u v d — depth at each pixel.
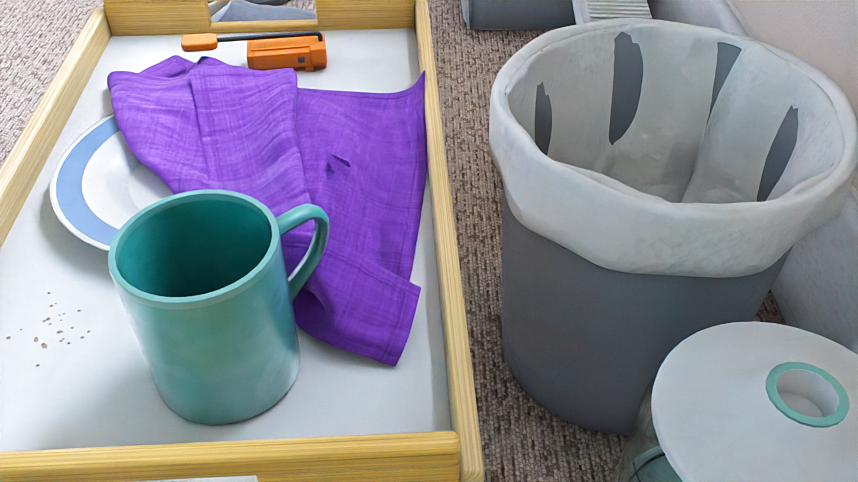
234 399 0.386
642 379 0.577
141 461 0.334
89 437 0.396
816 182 0.466
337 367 0.429
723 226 0.447
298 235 0.440
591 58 0.621
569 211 0.478
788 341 0.430
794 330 0.440
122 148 0.560
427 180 0.554
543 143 0.657
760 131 0.601
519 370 0.662
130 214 0.507
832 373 0.409
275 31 0.722
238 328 0.357
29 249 0.501
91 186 0.525
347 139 0.562
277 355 0.390
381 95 0.636
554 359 0.602
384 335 0.427
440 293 0.460
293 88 0.592
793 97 0.570
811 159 0.532
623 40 0.623
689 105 0.632
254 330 0.365
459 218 0.845
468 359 0.403
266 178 0.529
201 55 0.689
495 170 0.909
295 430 0.399
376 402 0.412
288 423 0.402
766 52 0.578
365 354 0.426
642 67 0.638
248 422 0.402
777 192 0.569
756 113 0.595
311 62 0.662
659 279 0.496
